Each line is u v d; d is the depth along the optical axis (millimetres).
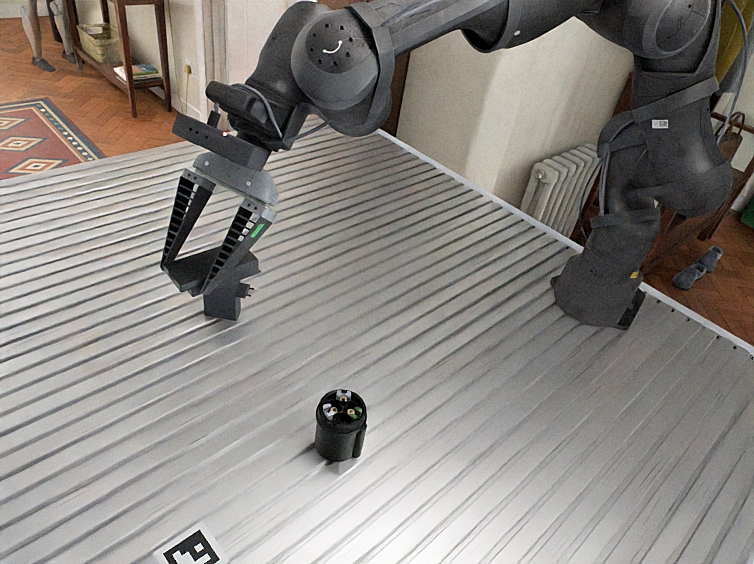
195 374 883
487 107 1950
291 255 1159
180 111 3682
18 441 751
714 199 878
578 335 1096
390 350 989
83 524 681
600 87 2204
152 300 997
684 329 1161
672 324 1168
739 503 860
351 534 733
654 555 760
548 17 663
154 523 706
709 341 1142
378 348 987
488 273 1212
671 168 884
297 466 784
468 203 1439
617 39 721
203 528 698
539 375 994
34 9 3689
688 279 2935
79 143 3187
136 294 1005
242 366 910
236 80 3402
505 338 1073
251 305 1030
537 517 778
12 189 1193
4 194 1179
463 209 1411
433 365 982
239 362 931
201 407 837
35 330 905
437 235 1302
